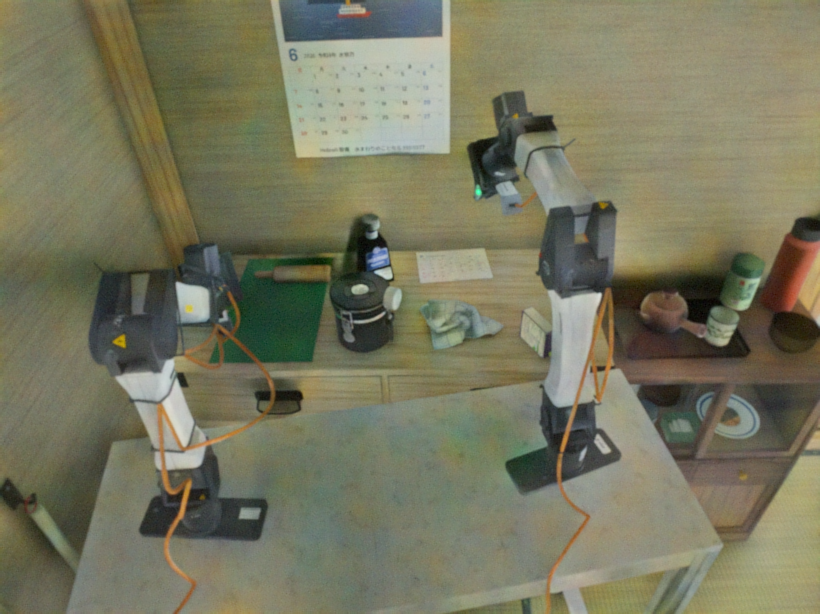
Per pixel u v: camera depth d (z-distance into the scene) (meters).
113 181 1.303
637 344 1.456
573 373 0.907
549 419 0.952
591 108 1.329
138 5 1.199
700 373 1.379
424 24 1.218
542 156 0.889
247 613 0.846
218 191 1.471
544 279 0.864
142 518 0.969
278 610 0.848
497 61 1.266
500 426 1.096
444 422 1.107
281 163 1.422
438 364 1.238
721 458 1.582
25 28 1.011
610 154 1.399
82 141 1.185
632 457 1.032
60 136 1.112
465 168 1.426
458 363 1.238
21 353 0.994
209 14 1.210
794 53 1.245
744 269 1.478
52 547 1.059
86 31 1.200
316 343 1.299
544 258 0.852
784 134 1.360
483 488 0.995
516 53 1.255
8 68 0.969
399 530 0.941
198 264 1.018
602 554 0.898
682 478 0.996
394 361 1.249
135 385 0.765
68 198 1.136
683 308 1.458
